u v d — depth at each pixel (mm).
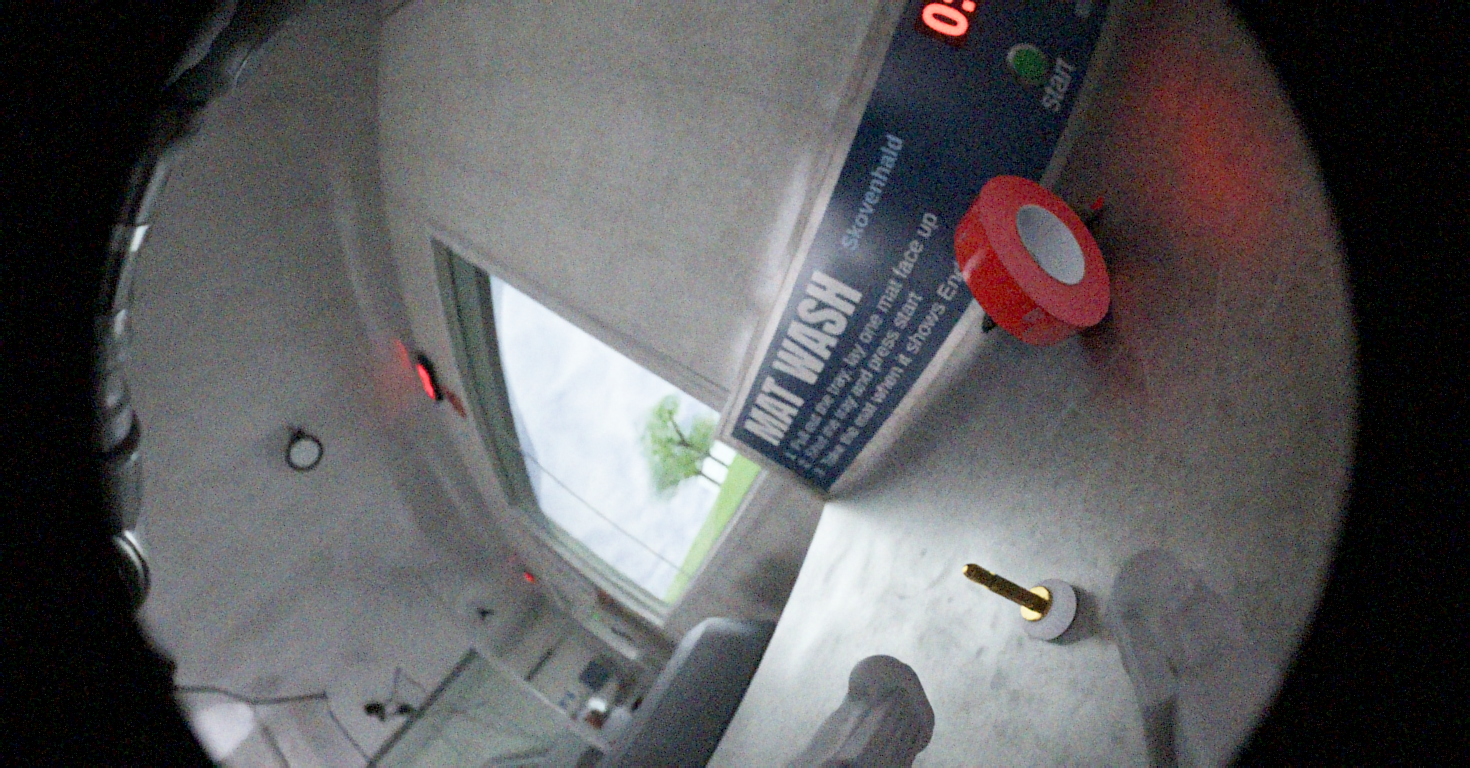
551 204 787
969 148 234
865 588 248
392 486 2232
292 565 1259
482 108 713
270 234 759
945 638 129
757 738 211
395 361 1923
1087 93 144
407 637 2789
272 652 894
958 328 325
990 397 219
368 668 2117
